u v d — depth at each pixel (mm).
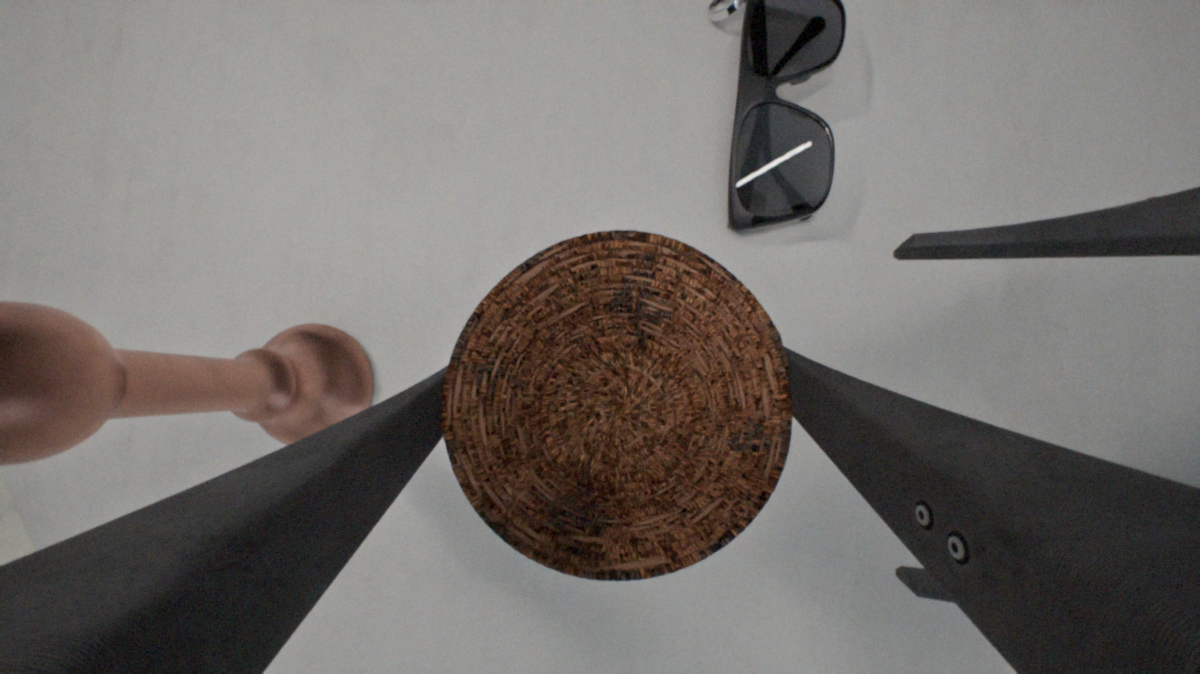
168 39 330
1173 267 298
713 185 311
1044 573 53
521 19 323
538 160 316
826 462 297
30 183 327
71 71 331
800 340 303
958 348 299
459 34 324
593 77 318
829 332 302
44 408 144
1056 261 301
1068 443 293
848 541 294
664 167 313
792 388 130
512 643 296
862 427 92
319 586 78
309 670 299
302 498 75
